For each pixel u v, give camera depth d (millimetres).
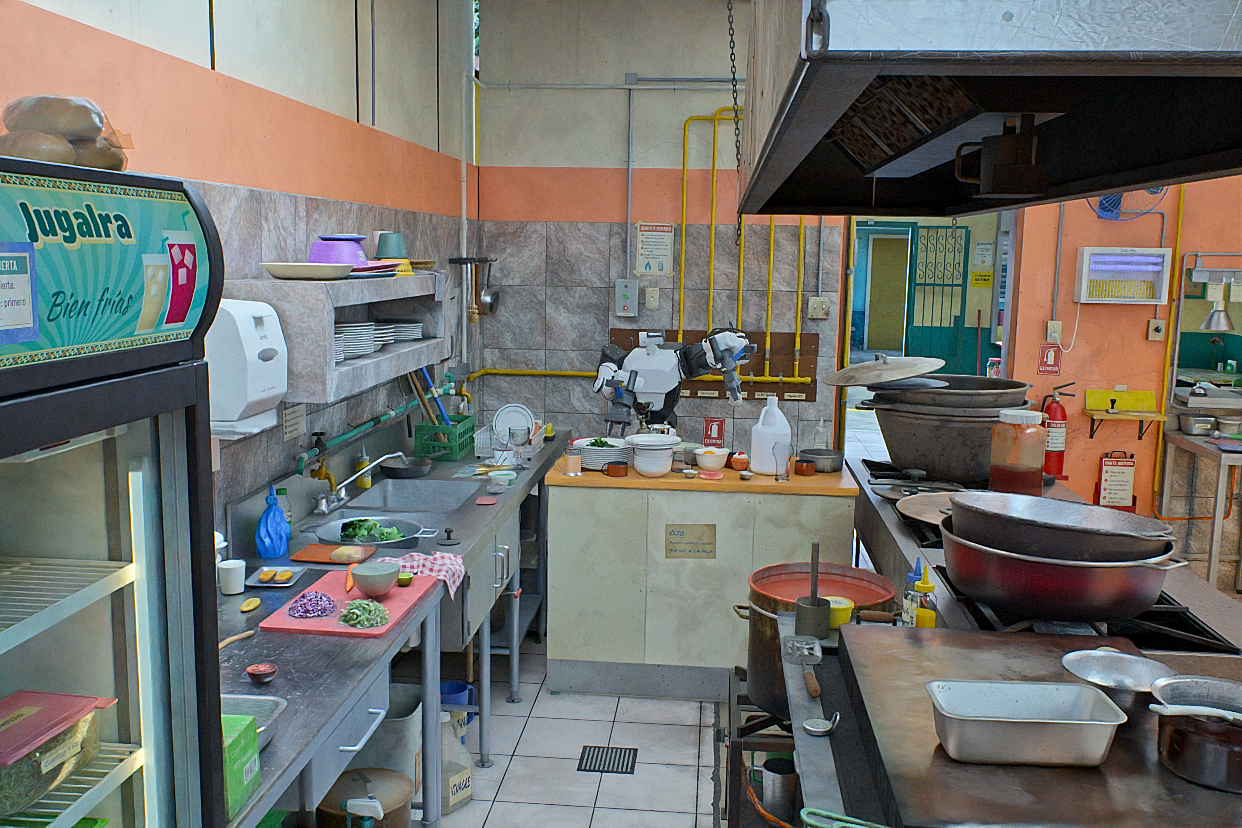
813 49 807
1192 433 5744
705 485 4259
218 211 2935
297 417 3528
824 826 1508
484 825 3424
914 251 10861
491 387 6230
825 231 5941
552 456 4840
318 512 3627
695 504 4285
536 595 4972
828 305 5949
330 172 3786
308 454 3536
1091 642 2551
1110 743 1902
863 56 799
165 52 2749
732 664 4365
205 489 1477
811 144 1409
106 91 2400
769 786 3124
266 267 3058
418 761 3263
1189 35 783
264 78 3345
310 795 2013
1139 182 2030
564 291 6114
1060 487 4530
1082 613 2751
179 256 1347
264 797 1784
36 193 1093
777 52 1270
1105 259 5743
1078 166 2529
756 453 4423
